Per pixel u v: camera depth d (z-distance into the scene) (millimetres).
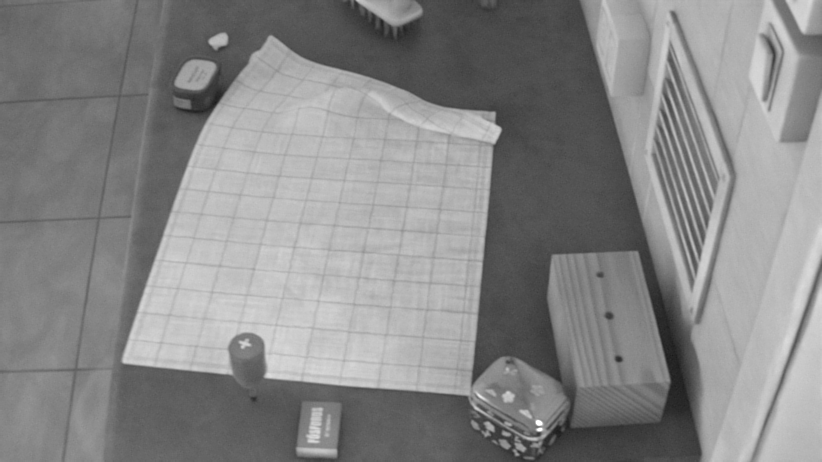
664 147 1195
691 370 1146
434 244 1301
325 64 1519
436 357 1194
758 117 923
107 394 2286
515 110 1457
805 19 747
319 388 1169
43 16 3148
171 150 1408
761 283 933
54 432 2222
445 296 1250
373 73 1506
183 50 1541
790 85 784
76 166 2734
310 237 1308
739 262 987
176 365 1186
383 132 1427
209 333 1214
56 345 2369
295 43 1550
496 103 1466
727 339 1028
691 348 1144
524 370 1110
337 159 1394
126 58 3015
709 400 1087
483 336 1214
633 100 1340
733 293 1006
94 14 3149
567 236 1311
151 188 1363
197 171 1380
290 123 1432
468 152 1403
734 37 971
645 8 1262
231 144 1412
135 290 1256
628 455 1114
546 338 1212
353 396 1163
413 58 1528
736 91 974
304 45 1547
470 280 1265
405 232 1313
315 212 1334
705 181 1083
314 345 1204
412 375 1179
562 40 1556
